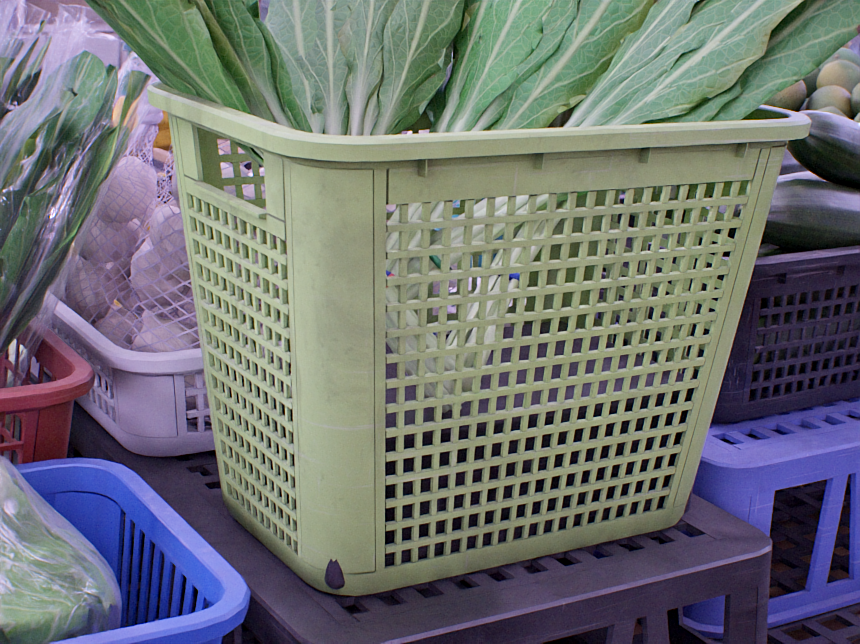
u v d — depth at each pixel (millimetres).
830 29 792
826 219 1028
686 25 819
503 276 748
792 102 1409
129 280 1010
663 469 863
